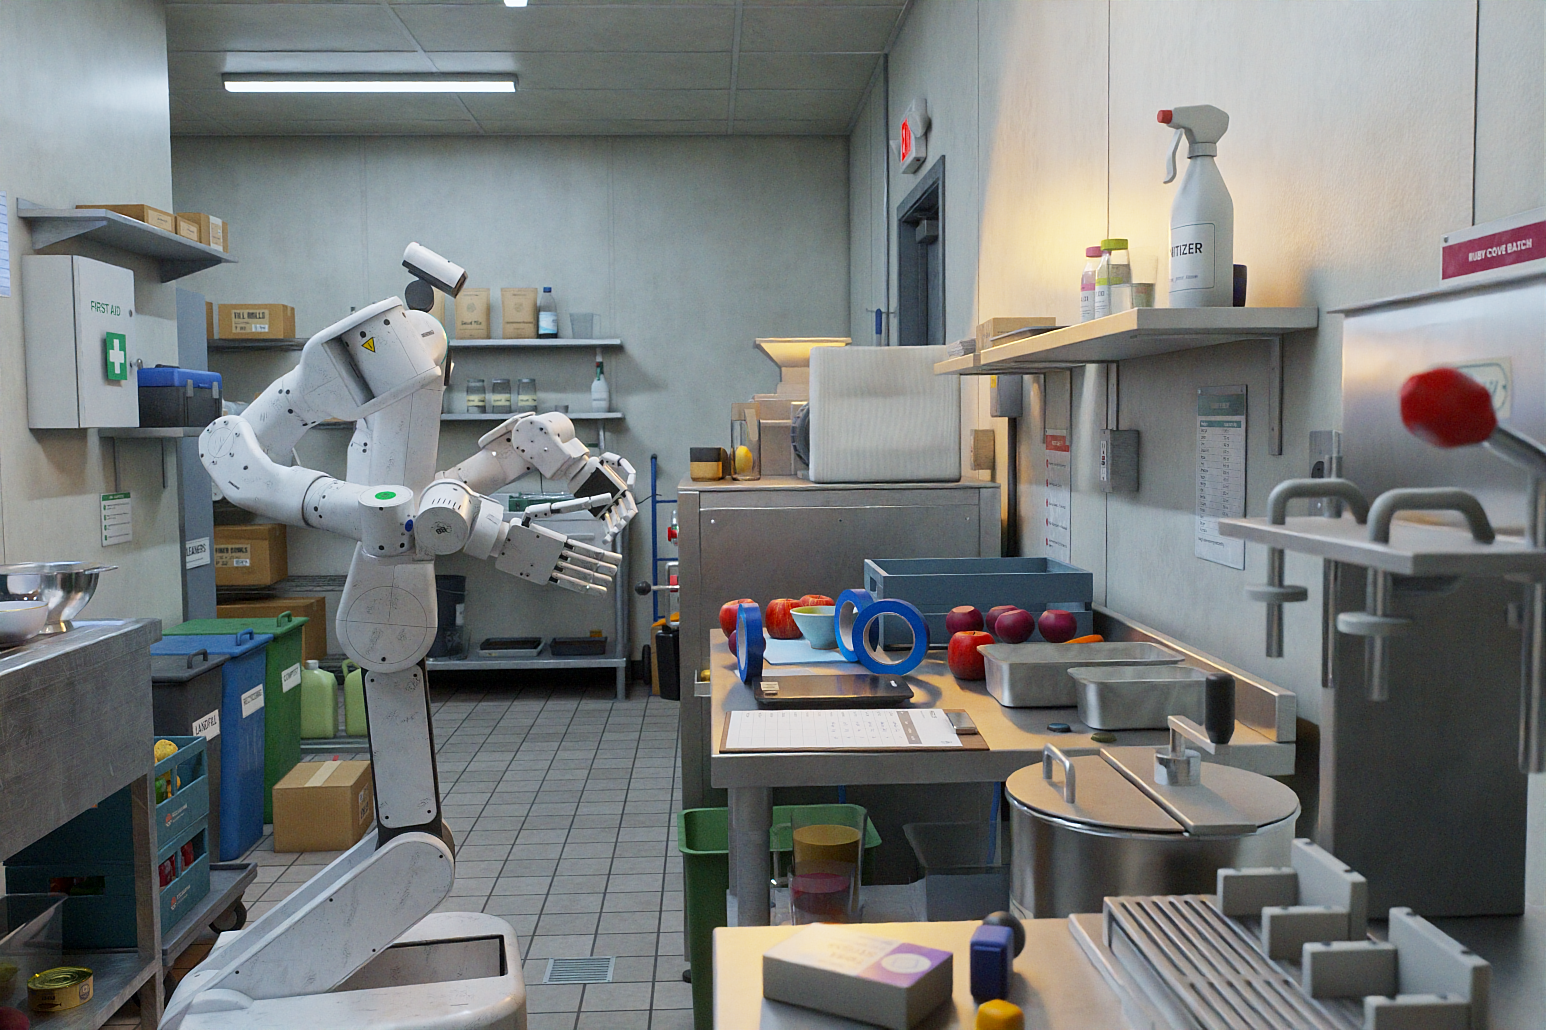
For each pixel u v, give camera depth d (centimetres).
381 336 205.5
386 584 223.6
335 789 428.3
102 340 387.7
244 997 222.1
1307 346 170.0
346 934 226.7
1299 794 174.1
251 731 431.0
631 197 700.8
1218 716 124.8
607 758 546.2
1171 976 85.9
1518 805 104.4
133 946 306.6
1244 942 92.4
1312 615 169.6
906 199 498.6
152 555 458.3
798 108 647.2
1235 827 123.1
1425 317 88.9
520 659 661.3
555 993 319.2
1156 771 137.3
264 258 694.5
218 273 694.0
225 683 414.3
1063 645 203.1
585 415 685.0
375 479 227.3
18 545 369.4
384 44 532.7
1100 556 261.4
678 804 478.5
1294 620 174.9
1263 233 183.0
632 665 715.7
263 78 573.8
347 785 428.8
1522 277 77.5
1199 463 207.3
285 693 465.3
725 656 235.1
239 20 499.6
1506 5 126.9
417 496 228.4
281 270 695.3
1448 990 76.5
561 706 649.5
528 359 703.7
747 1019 90.9
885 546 320.1
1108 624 237.3
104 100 426.0
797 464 382.8
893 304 545.9
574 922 365.1
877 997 89.6
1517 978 93.2
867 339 635.9
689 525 317.5
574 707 646.8
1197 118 172.6
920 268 519.8
